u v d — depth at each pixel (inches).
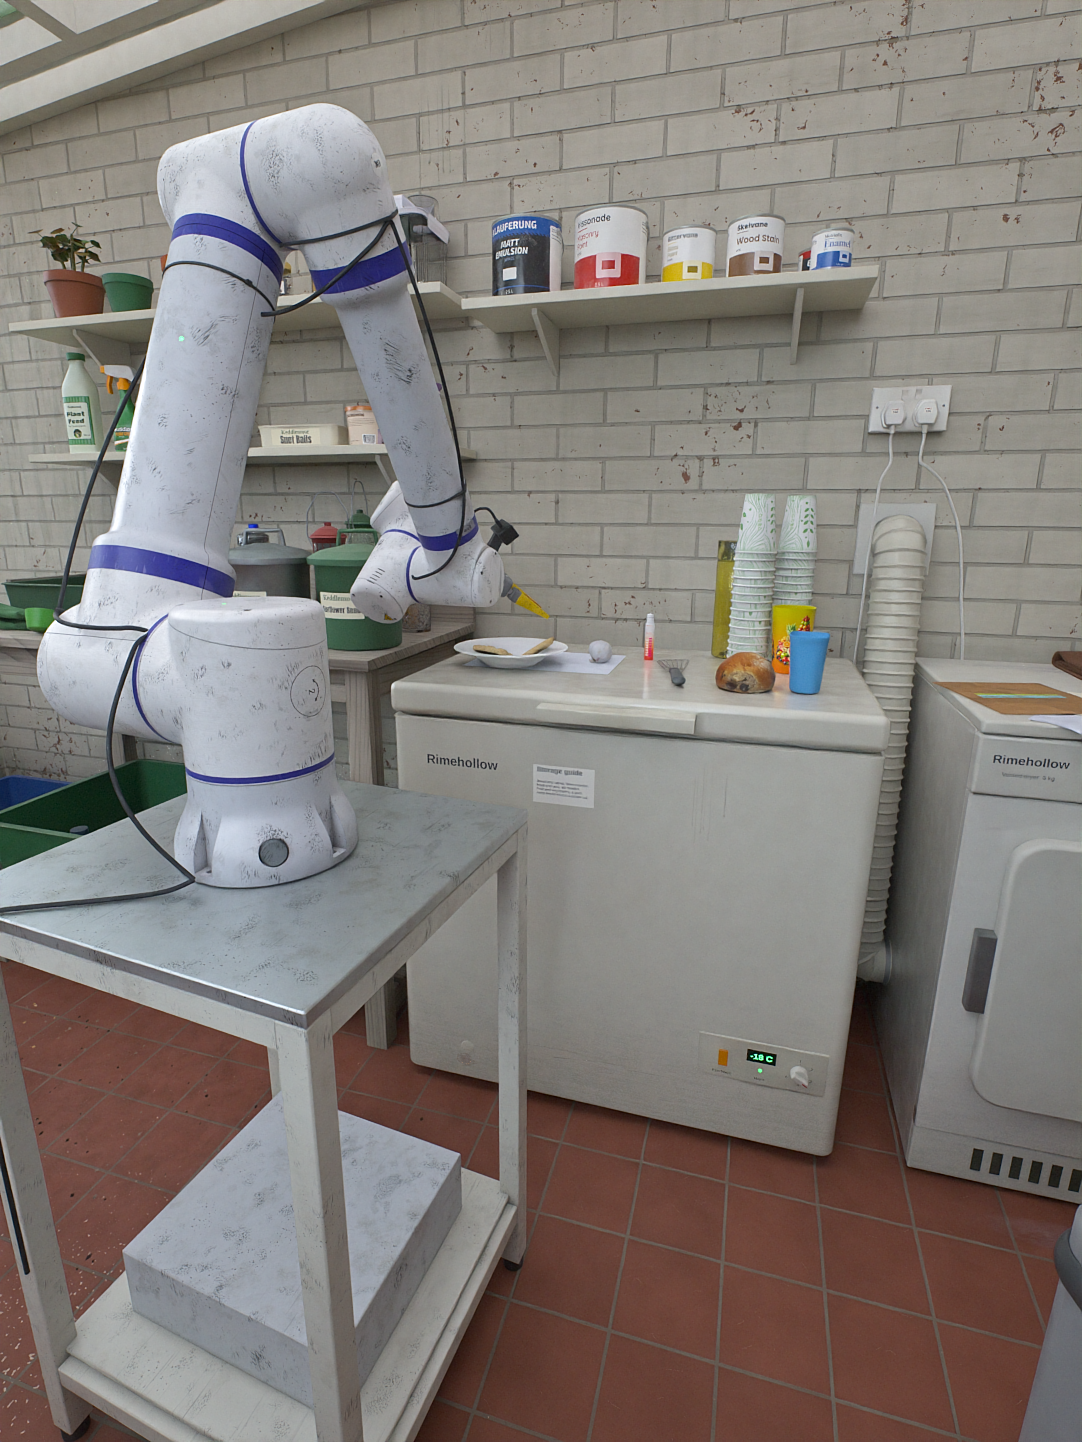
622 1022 53.85
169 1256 35.61
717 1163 52.75
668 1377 39.41
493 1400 38.33
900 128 55.68
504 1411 37.85
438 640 65.82
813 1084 50.51
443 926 56.39
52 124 75.60
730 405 63.66
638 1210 49.10
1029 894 43.64
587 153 62.18
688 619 69.02
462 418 70.64
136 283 71.66
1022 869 43.42
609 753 49.19
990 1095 47.21
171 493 32.80
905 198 56.63
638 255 58.15
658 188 61.29
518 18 61.24
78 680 31.91
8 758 99.42
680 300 57.41
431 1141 54.52
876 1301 43.31
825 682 53.07
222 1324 33.96
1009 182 54.57
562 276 65.07
